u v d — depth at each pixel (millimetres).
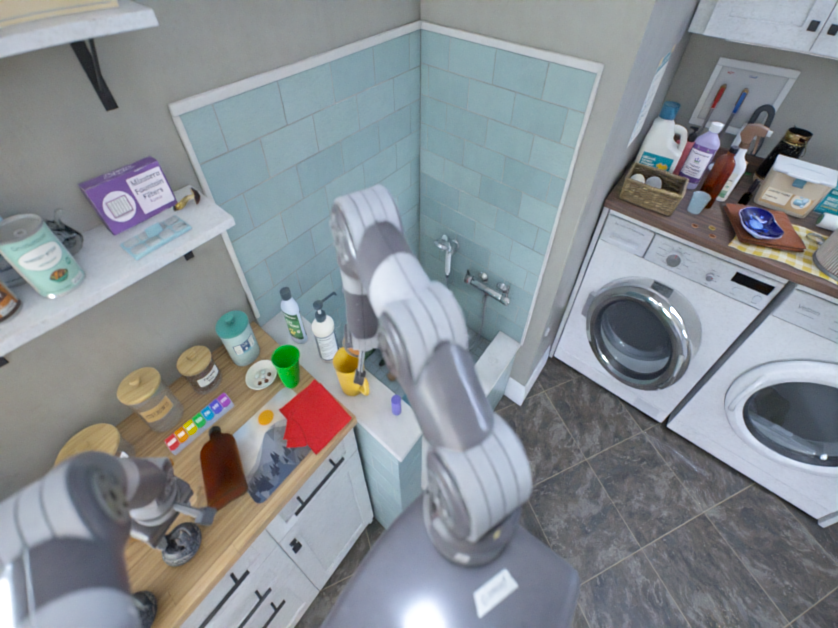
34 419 882
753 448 1742
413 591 449
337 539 1439
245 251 1143
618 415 2117
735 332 1575
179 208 863
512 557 473
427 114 1537
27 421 872
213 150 946
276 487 939
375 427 1094
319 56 1072
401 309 404
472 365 425
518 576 460
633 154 1821
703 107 1828
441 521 433
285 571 1159
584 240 1650
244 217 1093
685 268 1566
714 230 1483
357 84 1231
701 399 1833
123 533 348
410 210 1800
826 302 1333
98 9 588
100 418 1002
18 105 666
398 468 1105
